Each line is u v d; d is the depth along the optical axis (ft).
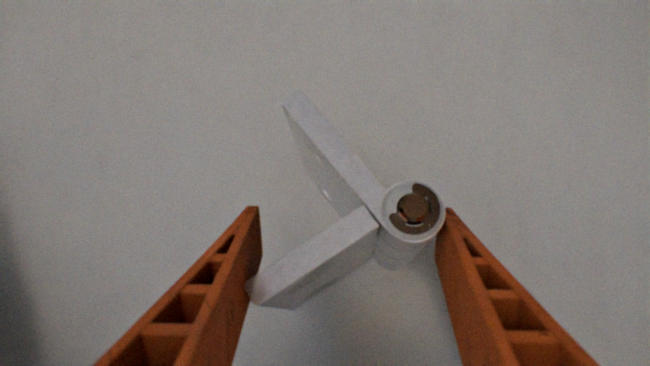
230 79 0.916
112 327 0.801
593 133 0.854
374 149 0.865
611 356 0.754
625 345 0.758
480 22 0.925
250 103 0.900
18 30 0.967
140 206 0.855
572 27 0.913
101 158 0.884
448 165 0.850
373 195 0.445
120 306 0.809
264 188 0.854
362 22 0.937
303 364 0.771
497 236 0.813
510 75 0.892
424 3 0.942
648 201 0.817
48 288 0.823
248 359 0.777
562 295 0.782
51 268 0.832
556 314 0.775
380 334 0.779
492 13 0.929
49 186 0.873
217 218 0.843
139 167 0.876
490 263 0.388
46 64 0.943
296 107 0.474
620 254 0.796
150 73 0.927
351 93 0.897
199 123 0.894
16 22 0.972
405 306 0.789
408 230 0.423
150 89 0.918
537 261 0.799
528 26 0.918
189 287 0.362
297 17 0.946
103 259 0.832
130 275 0.823
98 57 0.942
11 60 0.949
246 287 0.429
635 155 0.840
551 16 0.921
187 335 0.312
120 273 0.825
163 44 0.943
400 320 0.783
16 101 0.924
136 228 0.845
